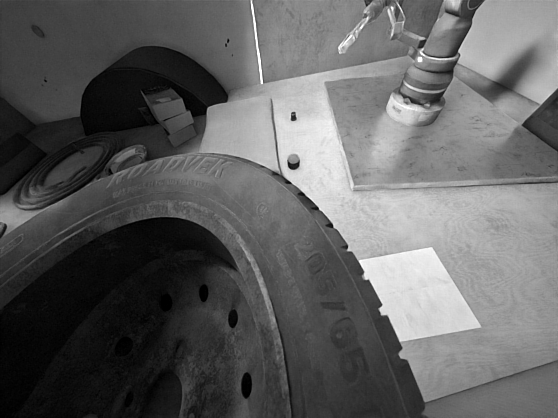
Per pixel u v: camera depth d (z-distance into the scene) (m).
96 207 0.239
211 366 0.242
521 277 0.306
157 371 0.241
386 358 0.123
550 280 0.299
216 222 0.209
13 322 0.196
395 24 0.425
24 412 0.206
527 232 0.347
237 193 0.218
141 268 0.292
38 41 0.738
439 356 0.262
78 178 0.599
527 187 0.403
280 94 0.815
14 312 0.195
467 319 0.282
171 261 0.301
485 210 0.383
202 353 0.248
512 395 0.196
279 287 0.157
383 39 0.876
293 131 0.634
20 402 0.205
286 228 0.181
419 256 0.344
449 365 0.255
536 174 0.398
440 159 0.455
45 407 0.216
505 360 0.252
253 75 0.931
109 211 0.238
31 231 0.219
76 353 0.244
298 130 0.634
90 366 0.251
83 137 0.792
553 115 0.435
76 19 0.710
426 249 0.350
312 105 0.725
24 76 0.810
